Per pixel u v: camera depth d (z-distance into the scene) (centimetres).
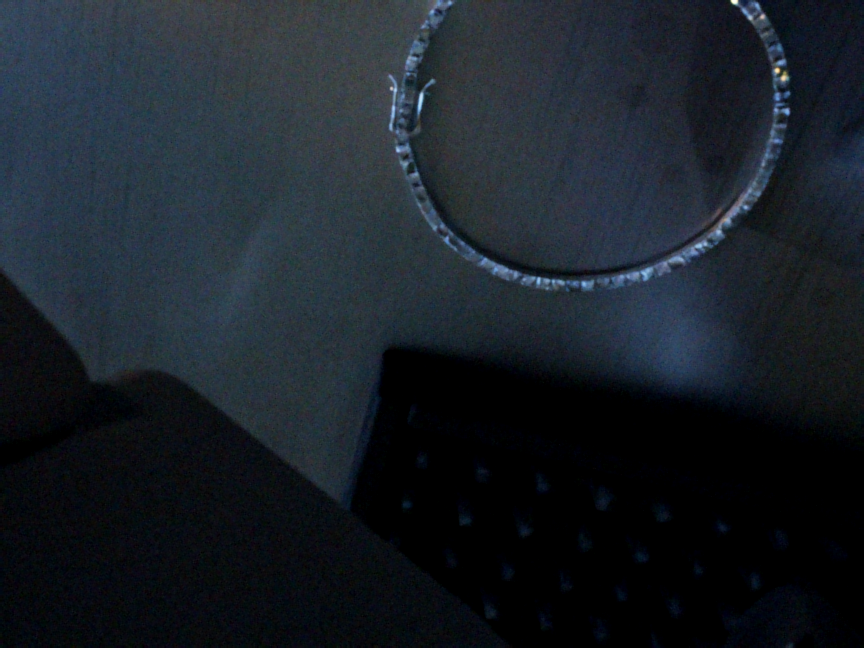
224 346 19.2
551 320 18.4
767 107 16.0
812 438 19.3
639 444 18.3
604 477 18.9
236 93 16.6
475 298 18.2
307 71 16.3
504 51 15.9
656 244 17.4
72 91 16.7
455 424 18.0
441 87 16.3
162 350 19.3
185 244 18.1
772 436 19.3
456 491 19.9
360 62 16.2
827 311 17.9
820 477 18.8
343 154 17.0
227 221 17.8
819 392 18.8
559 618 20.4
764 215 16.9
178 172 17.4
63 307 19.0
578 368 18.9
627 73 15.9
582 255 17.6
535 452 18.2
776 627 15.7
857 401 18.8
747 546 20.0
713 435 19.1
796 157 16.4
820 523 18.6
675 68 15.8
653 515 19.0
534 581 21.0
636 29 15.5
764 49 15.5
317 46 16.1
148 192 17.6
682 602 20.0
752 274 17.6
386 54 16.1
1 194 17.8
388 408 17.9
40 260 18.5
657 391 19.0
